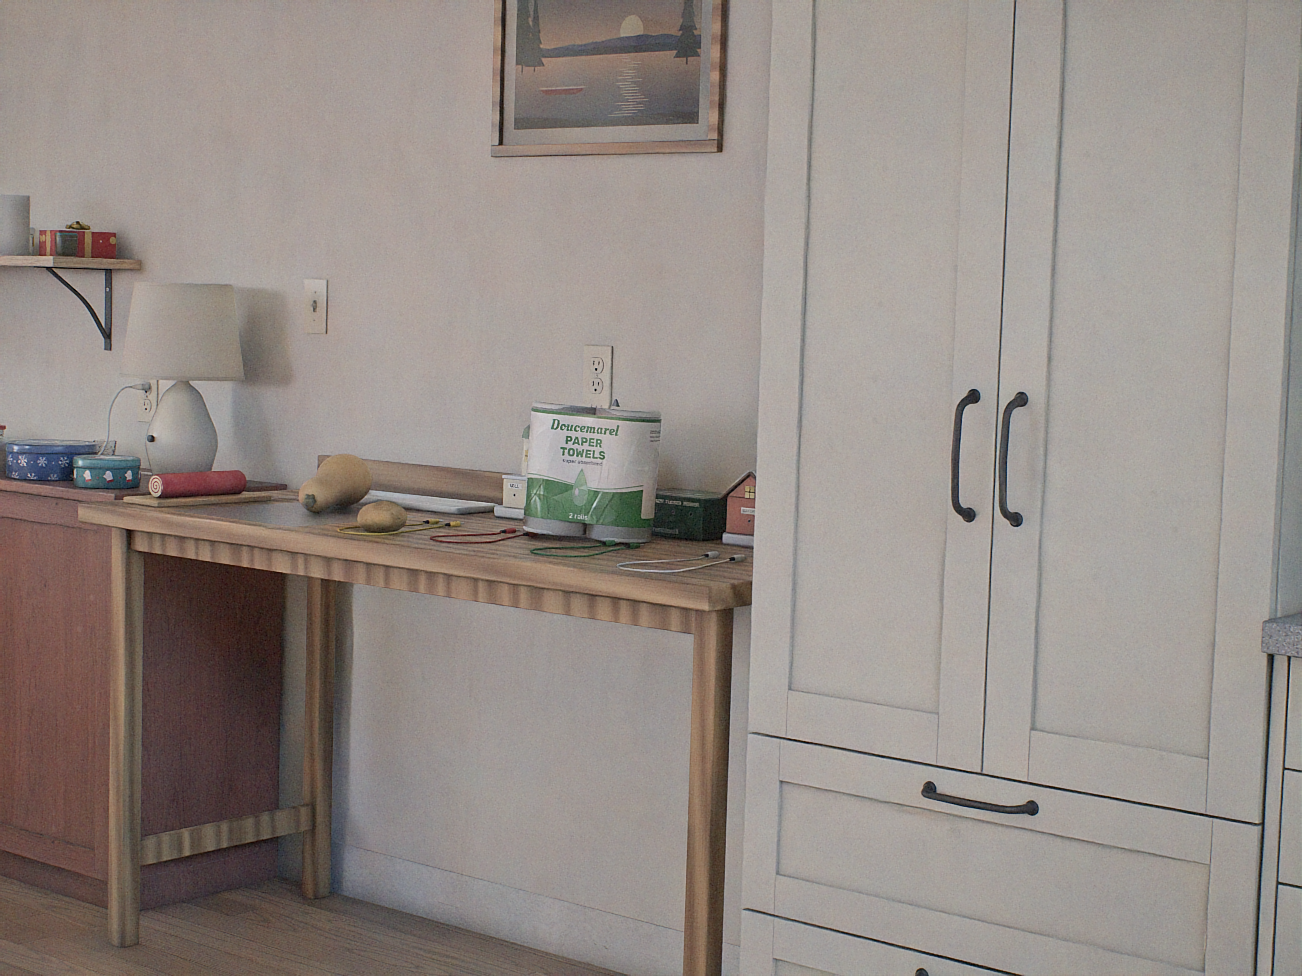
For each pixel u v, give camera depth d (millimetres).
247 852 4781
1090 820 2924
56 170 5272
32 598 4650
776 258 3204
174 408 4715
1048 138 2918
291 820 4640
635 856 4227
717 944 3415
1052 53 2908
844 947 3184
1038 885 2987
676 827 4160
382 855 4664
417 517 4154
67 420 5289
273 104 4778
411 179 4524
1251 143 2741
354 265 4641
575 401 4271
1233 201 2767
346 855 4731
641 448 3794
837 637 3177
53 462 4671
